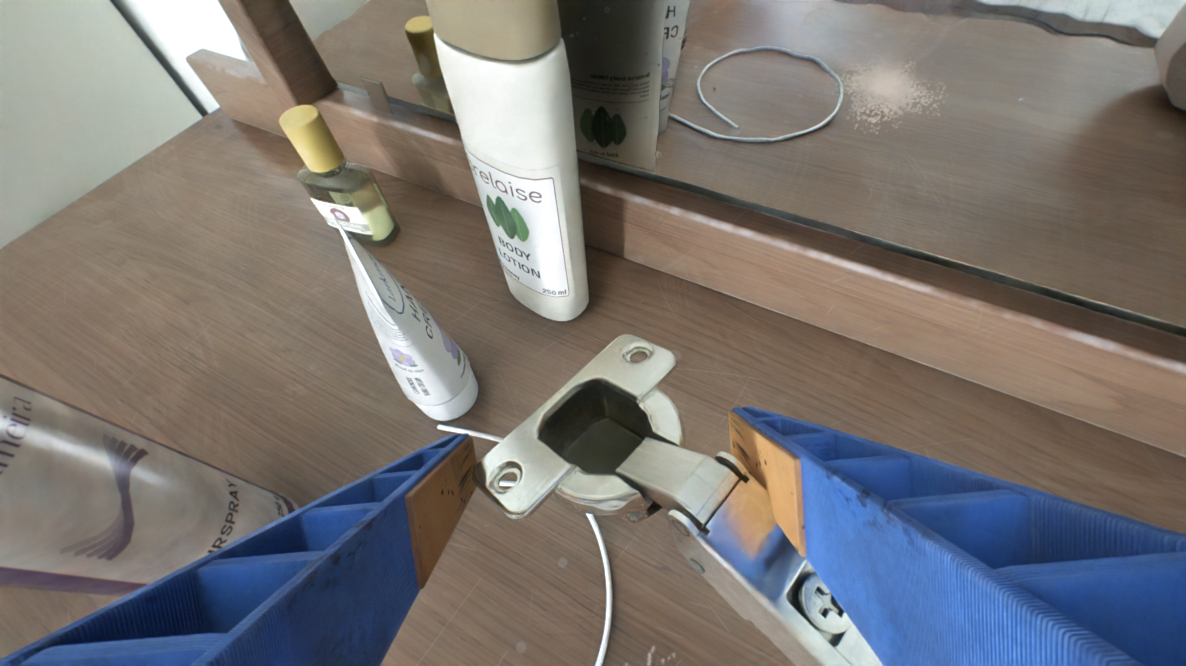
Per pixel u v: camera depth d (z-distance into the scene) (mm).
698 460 91
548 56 179
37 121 479
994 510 53
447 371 240
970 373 270
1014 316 231
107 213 407
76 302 353
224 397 301
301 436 283
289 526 68
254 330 328
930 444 258
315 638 51
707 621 220
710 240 288
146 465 169
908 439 260
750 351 296
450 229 372
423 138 348
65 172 511
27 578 146
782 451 78
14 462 130
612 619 222
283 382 304
